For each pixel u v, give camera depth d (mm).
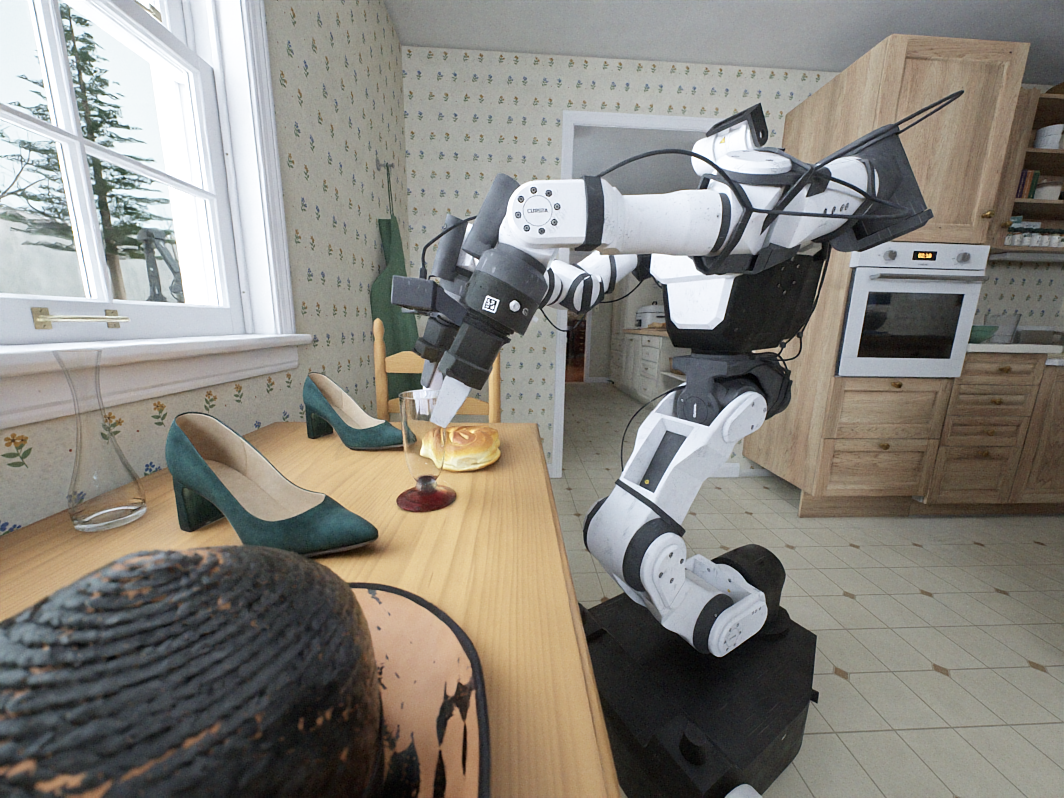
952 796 797
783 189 435
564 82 1994
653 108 2040
